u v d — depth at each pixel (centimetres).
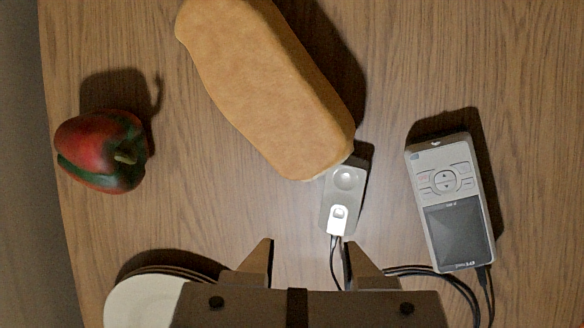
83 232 51.0
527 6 36.9
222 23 37.6
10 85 51.0
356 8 40.7
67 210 51.4
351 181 39.7
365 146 41.4
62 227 57.6
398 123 40.5
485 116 38.4
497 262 38.9
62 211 51.6
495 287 39.1
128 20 46.7
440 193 37.0
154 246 48.4
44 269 53.4
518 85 37.5
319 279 43.7
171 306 46.8
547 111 37.0
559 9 36.2
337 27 41.3
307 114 36.7
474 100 38.6
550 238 37.4
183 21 38.4
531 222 37.9
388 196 41.2
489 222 36.4
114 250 50.0
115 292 47.1
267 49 36.9
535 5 36.7
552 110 36.8
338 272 43.1
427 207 37.4
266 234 44.7
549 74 36.7
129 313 47.4
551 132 37.0
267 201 44.4
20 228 50.4
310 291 18.7
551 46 36.5
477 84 38.5
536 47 36.9
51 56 49.8
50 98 50.4
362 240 42.2
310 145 37.0
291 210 43.8
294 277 44.4
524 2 36.9
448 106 39.2
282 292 18.6
